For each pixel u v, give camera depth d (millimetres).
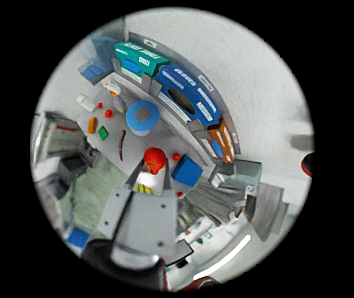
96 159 745
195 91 127
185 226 706
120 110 335
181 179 574
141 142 476
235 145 239
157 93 181
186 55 64
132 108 262
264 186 152
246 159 237
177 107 212
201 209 597
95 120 272
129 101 393
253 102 67
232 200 405
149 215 57
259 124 88
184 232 602
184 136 547
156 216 57
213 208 509
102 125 307
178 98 238
